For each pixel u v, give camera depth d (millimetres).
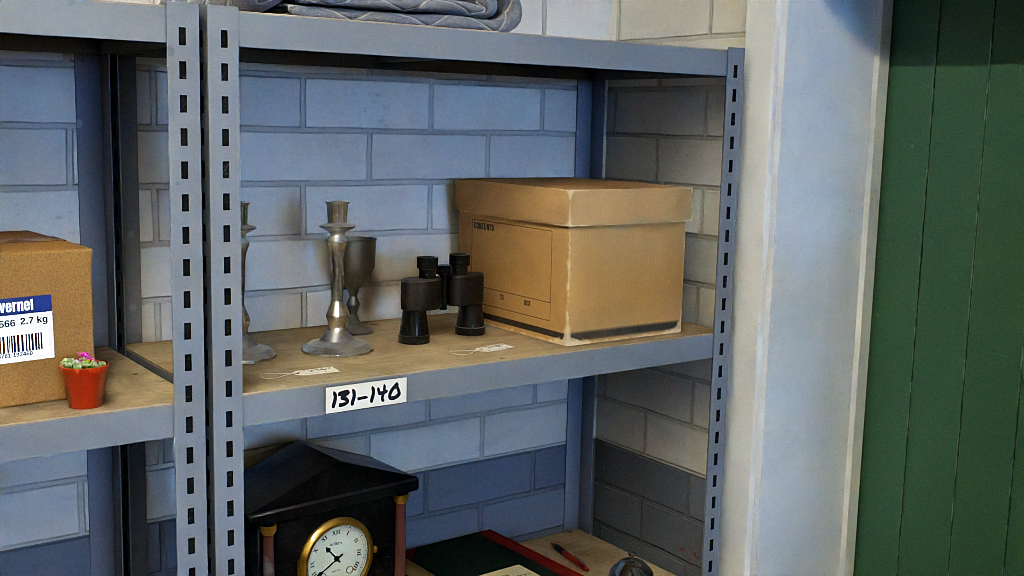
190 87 1300
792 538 1982
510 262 1836
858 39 1911
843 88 1905
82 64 1588
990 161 1812
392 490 1737
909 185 1936
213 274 1346
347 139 1851
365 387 1487
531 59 1581
